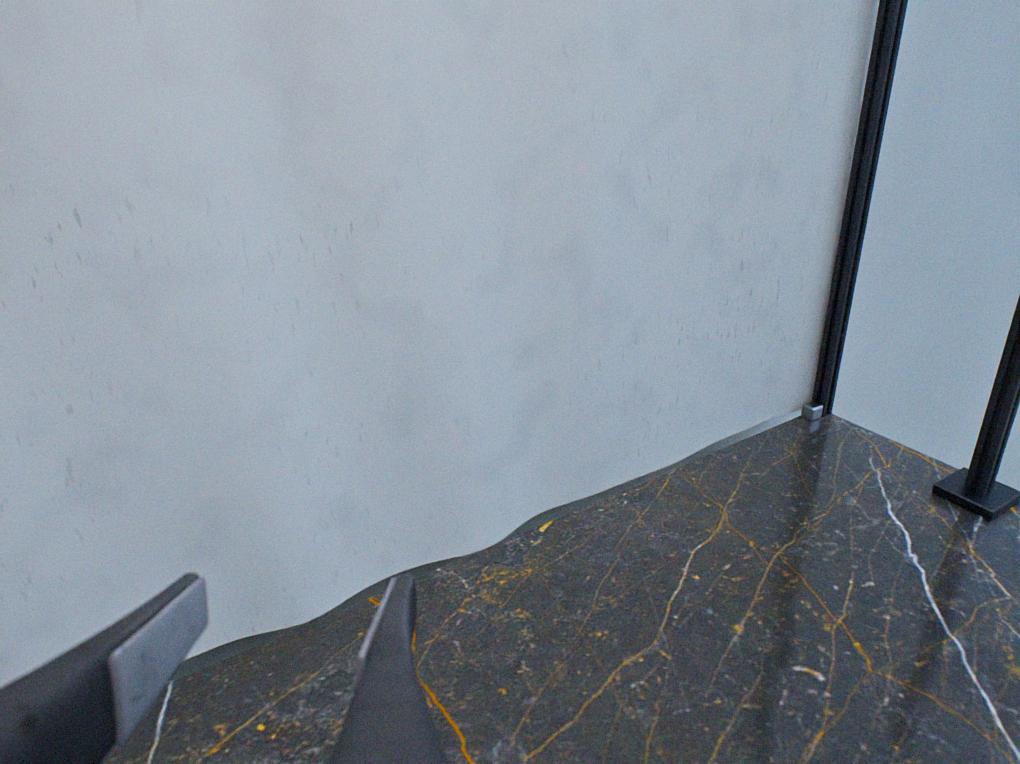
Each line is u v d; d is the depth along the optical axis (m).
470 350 0.592
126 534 0.501
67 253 0.419
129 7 0.392
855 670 0.530
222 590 0.554
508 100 0.539
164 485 0.500
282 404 0.522
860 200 0.775
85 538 0.487
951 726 0.485
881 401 1.160
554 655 0.553
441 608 0.604
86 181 0.409
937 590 0.605
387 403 0.574
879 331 1.077
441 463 0.617
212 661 0.636
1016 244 1.230
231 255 0.466
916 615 0.579
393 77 0.480
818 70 0.701
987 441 0.696
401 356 0.561
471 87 0.519
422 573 0.738
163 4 0.401
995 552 0.647
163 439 0.487
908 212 1.006
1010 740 0.474
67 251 0.418
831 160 0.763
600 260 0.635
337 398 0.554
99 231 0.421
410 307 0.548
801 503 0.725
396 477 0.606
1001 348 1.350
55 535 0.475
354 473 0.585
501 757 0.474
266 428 0.517
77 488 0.473
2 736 0.085
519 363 0.638
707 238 0.716
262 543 0.549
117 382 0.459
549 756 0.473
